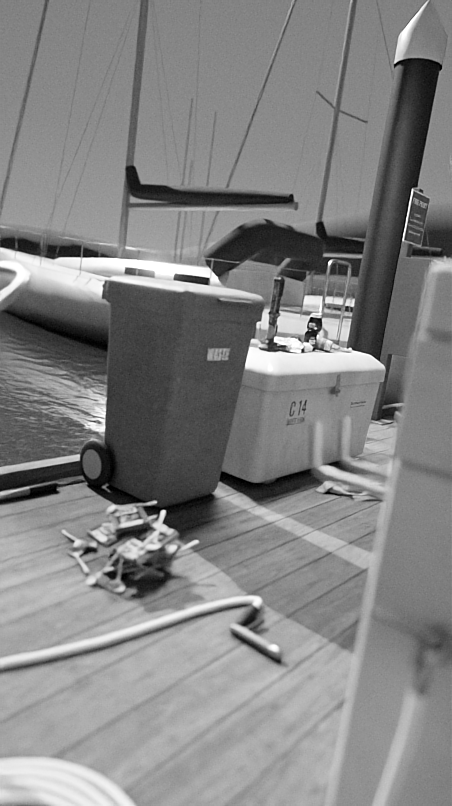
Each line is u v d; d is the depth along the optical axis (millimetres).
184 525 2287
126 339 2376
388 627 901
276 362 2706
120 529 1846
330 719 1353
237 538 2235
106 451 2486
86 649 1473
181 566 1963
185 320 2178
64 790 1062
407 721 822
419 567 864
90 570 1860
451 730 850
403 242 4498
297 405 2867
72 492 2463
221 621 1679
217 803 1099
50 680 1357
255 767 1192
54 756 1154
